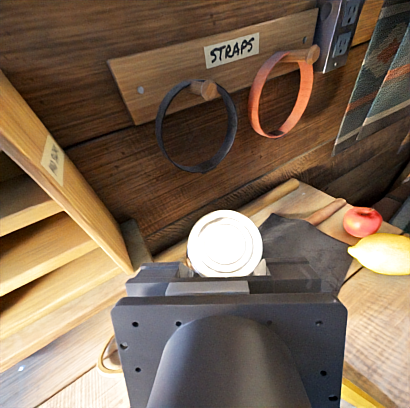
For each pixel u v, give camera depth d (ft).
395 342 0.933
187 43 0.817
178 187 1.276
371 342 0.944
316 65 1.208
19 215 0.575
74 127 0.818
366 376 0.866
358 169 2.760
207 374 0.193
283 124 1.343
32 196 0.631
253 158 1.497
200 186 1.371
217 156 1.161
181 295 0.290
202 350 0.219
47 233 0.817
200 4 0.820
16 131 0.497
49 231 0.825
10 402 1.006
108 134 0.911
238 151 1.376
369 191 3.655
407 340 0.932
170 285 0.308
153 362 0.293
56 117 0.773
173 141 1.082
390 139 2.745
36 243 0.781
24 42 0.641
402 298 1.056
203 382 0.187
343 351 0.265
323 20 1.084
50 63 0.692
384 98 1.260
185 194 1.340
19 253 0.755
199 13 0.833
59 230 0.819
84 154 0.891
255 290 0.310
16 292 0.882
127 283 0.323
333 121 1.791
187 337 0.246
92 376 1.025
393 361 0.888
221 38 0.873
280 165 1.770
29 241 0.798
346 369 0.889
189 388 0.186
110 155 0.951
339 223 1.469
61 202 0.576
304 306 0.251
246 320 0.258
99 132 0.874
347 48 1.179
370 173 3.117
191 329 0.255
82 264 0.936
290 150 1.689
